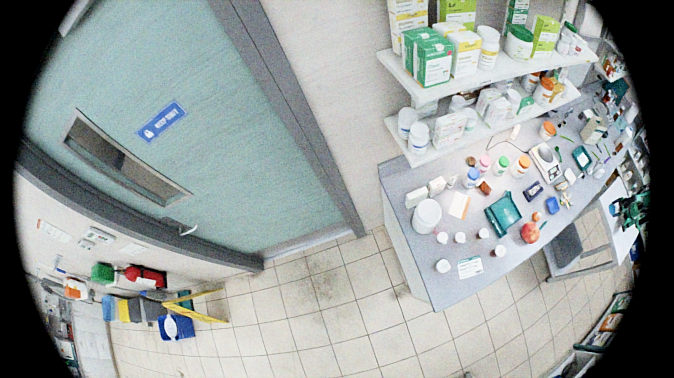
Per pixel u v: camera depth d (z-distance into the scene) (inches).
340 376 52.19
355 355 54.54
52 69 5.98
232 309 69.34
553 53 13.18
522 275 50.09
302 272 70.11
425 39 11.86
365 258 67.34
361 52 17.93
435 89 14.14
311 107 22.18
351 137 28.20
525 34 11.01
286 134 29.40
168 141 22.86
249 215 45.26
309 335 60.36
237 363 59.43
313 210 52.16
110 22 8.15
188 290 76.13
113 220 24.86
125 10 8.31
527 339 39.76
